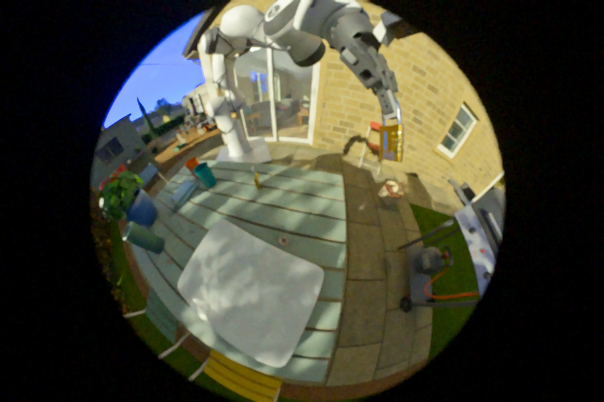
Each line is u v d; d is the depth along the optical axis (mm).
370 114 1332
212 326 109
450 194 1553
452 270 489
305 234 299
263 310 153
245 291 174
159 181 1586
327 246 277
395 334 342
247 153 663
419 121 1002
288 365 86
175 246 234
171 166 1996
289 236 294
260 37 111
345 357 314
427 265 476
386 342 318
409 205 1258
